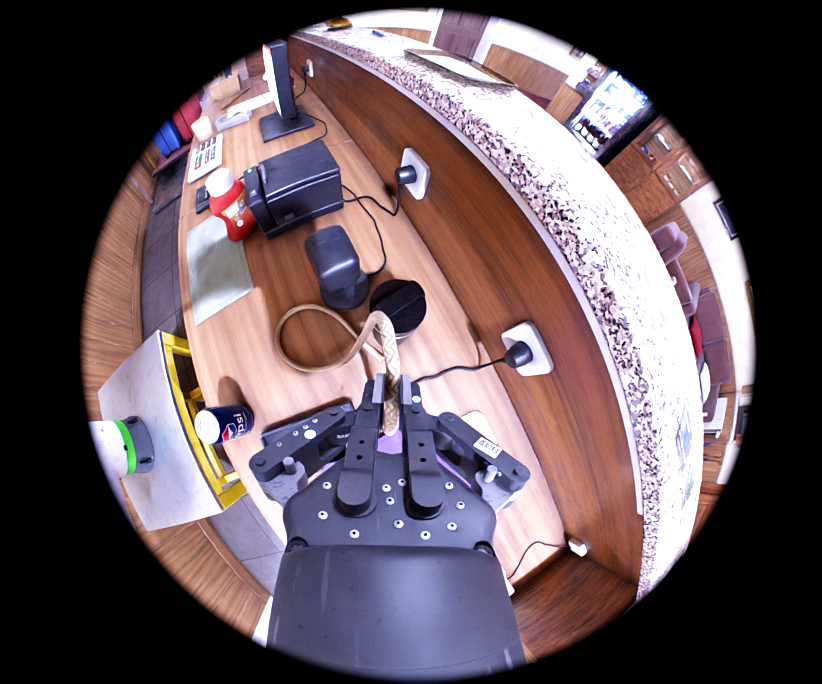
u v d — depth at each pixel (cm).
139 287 89.4
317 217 45.8
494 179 24.4
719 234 87.8
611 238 15.7
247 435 36.4
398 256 48.2
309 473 10.3
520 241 26.7
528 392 40.4
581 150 18.9
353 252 30.6
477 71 19.1
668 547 12.5
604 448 26.1
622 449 22.7
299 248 44.6
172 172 104.5
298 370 40.7
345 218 47.7
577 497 35.9
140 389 31.6
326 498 7.4
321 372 41.5
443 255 45.7
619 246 15.8
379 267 47.0
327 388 41.2
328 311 42.7
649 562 12.9
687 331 17.7
